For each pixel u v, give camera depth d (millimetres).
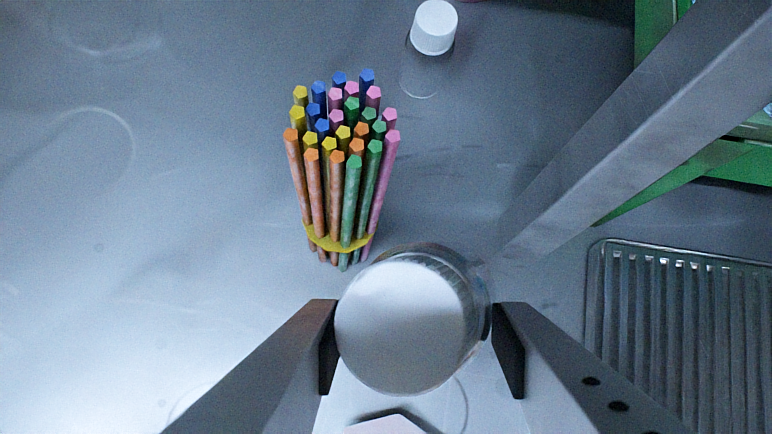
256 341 406
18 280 406
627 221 452
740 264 423
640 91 232
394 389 122
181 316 407
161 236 422
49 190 425
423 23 393
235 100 456
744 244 454
